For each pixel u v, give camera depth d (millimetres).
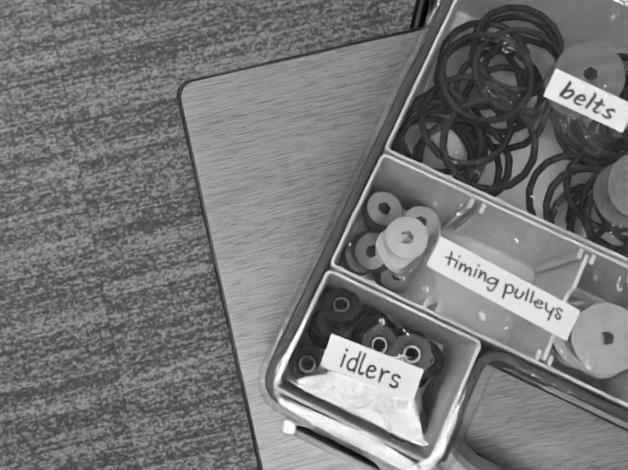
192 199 1272
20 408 1213
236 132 524
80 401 1214
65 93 1305
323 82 530
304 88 529
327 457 486
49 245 1259
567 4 461
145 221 1265
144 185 1276
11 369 1223
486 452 486
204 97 528
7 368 1224
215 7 1332
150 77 1310
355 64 532
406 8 1331
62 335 1233
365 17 1328
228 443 1202
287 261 508
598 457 485
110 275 1250
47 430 1206
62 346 1230
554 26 475
